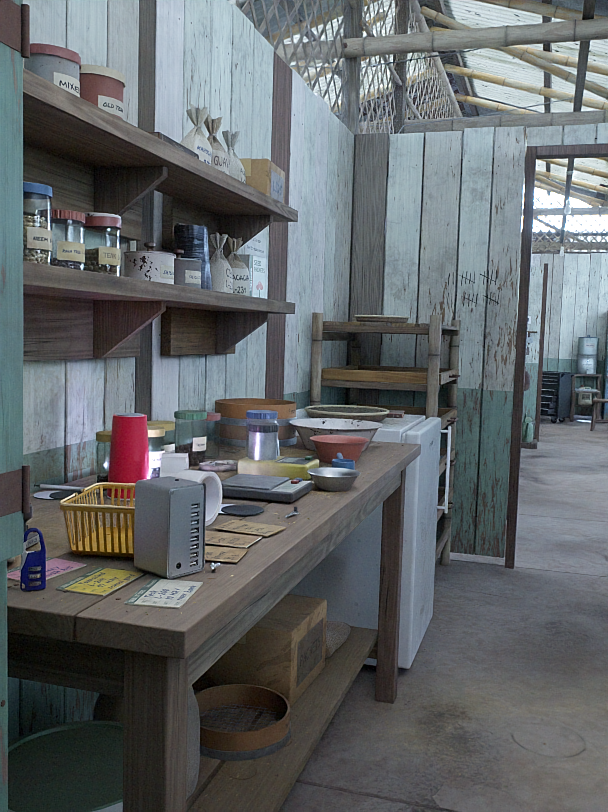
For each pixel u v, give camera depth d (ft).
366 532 8.827
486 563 13.555
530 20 19.462
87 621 3.038
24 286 4.247
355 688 8.591
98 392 6.225
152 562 3.548
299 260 10.954
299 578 4.794
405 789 6.698
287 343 10.646
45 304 5.329
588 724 7.936
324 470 5.869
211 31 7.879
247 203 7.181
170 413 7.439
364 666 9.171
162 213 7.063
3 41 2.513
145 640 2.971
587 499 19.369
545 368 40.083
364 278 13.646
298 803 6.452
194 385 7.913
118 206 5.758
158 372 7.166
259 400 8.453
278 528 4.430
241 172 7.338
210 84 7.924
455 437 13.397
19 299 2.663
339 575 8.955
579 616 11.063
